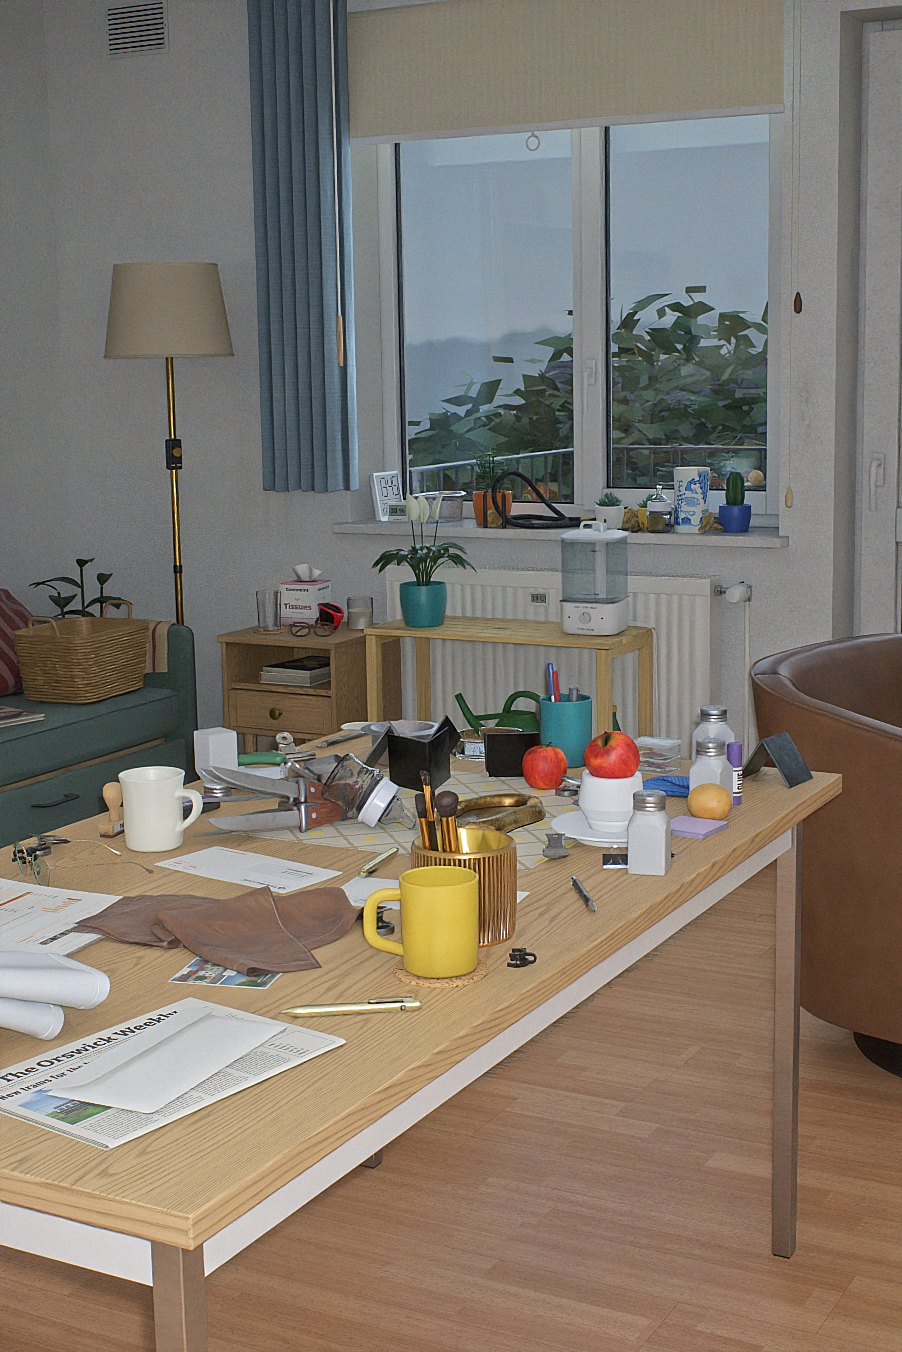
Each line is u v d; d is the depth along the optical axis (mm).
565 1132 3314
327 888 2116
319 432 5410
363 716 5335
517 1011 1833
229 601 5943
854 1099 3435
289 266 5379
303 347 5389
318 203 5320
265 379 5470
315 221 5317
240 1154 1474
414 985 1862
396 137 5302
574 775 2775
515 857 2001
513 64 5106
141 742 5210
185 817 2547
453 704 5471
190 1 5674
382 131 5327
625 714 5209
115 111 5865
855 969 3468
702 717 2765
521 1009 1841
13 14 5818
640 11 4913
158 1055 1657
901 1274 2781
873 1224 2942
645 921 2112
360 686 5310
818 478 4976
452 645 5442
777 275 5132
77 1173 1444
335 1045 1694
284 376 5458
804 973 3582
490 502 5469
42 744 4829
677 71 4891
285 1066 1644
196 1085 1601
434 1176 3145
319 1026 1754
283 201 5340
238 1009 1803
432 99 5237
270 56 5304
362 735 3082
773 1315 2670
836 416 4942
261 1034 1706
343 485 5439
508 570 5313
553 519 5552
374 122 5334
